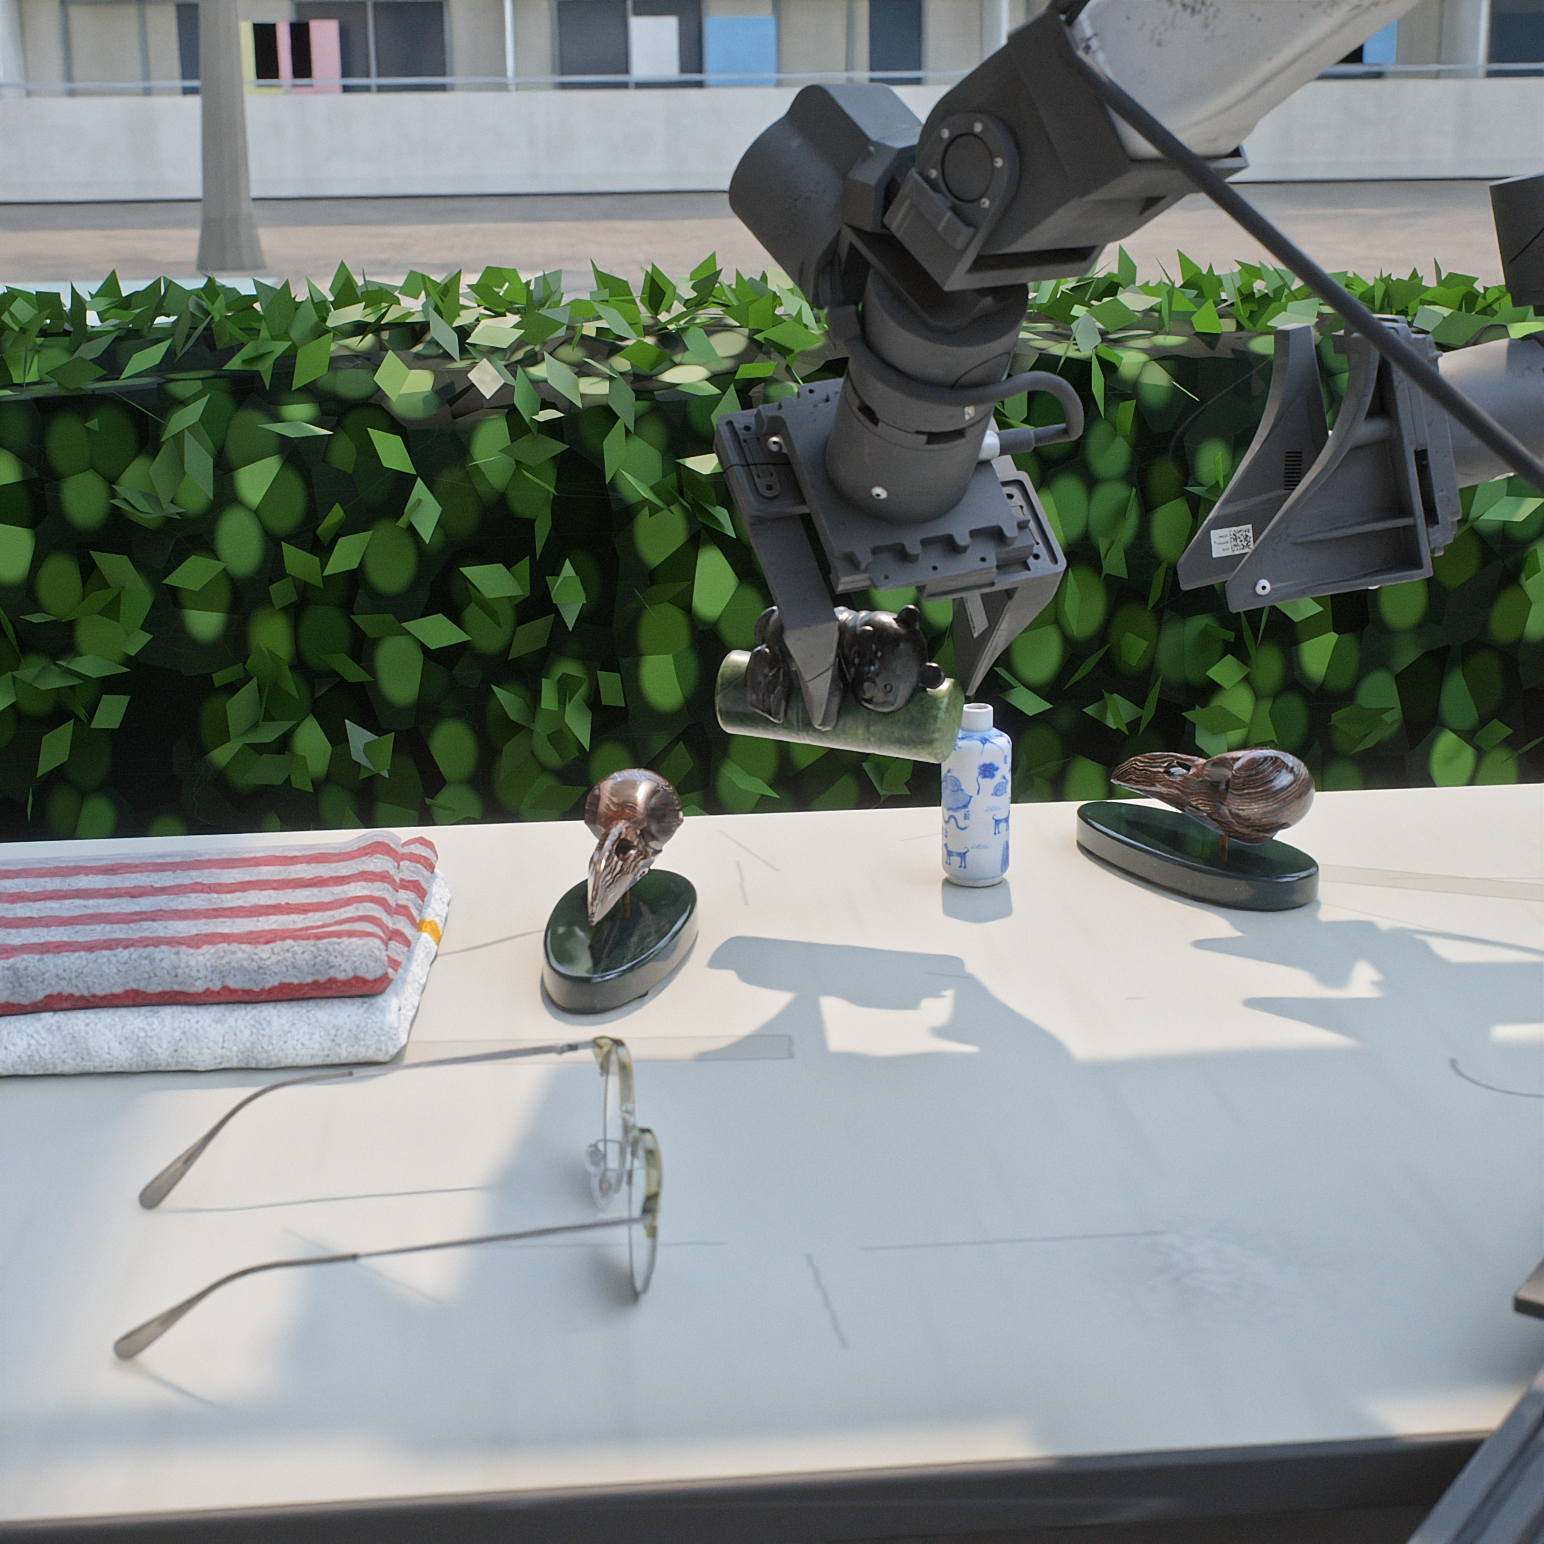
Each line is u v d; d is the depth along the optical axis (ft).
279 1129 2.752
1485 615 4.755
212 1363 2.243
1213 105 2.488
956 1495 2.060
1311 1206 2.528
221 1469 2.069
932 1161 2.646
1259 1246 2.442
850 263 2.877
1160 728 4.754
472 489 4.542
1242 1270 2.393
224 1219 2.532
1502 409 3.289
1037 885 3.561
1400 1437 2.096
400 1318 2.321
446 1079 2.886
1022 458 4.603
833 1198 2.561
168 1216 2.540
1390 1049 2.937
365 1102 2.822
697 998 3.134
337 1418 2.146
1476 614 4.750
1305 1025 3.016
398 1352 2.258
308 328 4.631
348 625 4.561
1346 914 3.418
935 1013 3.072
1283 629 4.738
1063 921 3.405
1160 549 4.653
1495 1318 2.293
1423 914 3.414
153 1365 2.241
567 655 4.634
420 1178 2.622
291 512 4.507
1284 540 3.254
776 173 2.891
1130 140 2.523
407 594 4.569
